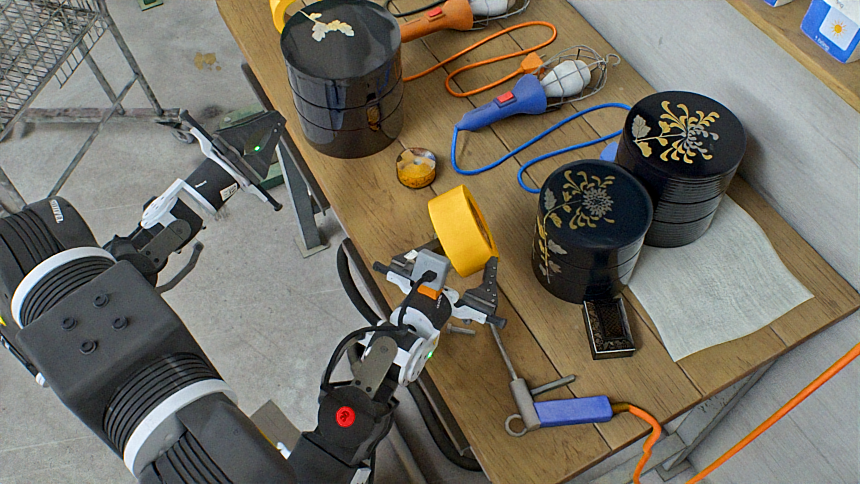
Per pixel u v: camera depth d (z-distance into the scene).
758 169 1.147
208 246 2.133
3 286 0.678
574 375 0.996
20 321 0.674
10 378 1.912
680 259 1.096
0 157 2.329
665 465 1.744
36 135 2.379
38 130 2.391
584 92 1.289
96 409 0.600
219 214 2.195
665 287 1.070
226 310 2.016
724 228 1.126
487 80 1.308
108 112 2.013
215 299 2.036
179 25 2.666
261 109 2.370
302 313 2.009
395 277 0.897
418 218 1.143
